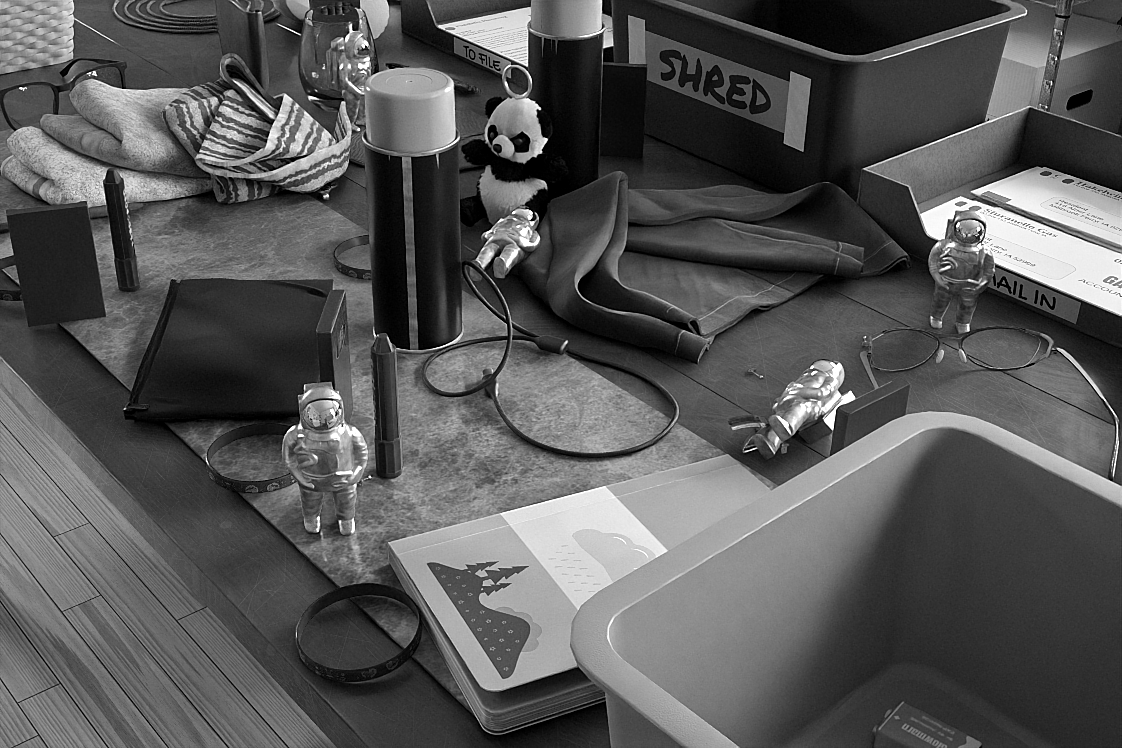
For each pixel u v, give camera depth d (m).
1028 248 1.178
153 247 1.174
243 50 1.511
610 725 0.574
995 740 0.709
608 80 1.338
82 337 1.042
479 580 0.777
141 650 1.853
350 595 0.794
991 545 0.698
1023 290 1.118
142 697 1.778
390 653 0.761
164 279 1.125
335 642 0.768
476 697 0.708
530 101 1.190
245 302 1.070
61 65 1.574
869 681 0.738
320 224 1.220
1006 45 2.849
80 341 1.037
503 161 1.210
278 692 1.792
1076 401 1.001
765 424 0.922
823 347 1.061
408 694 0.735
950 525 0.713
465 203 1.223
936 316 1.091
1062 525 0.665
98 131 1.244
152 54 1.613
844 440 0.817
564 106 1.222
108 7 1.767
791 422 0.903
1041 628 0.689
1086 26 2.975
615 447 0.932
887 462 0.678
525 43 1.650
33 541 2.046
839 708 0.723
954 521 0.711
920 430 0.690
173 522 0.857
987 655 0.718
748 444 0.939
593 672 0.538
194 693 1.787
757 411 0.981
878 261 1.167
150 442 0.931
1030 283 1.111
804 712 0.703
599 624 0.561
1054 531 0.669
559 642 0.727
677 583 0.590
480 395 0.984
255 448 0.921
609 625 0.562
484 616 0.747
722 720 0.652
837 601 0.689
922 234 1.177
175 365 0.992
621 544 0.807
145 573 1.989
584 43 1.197
